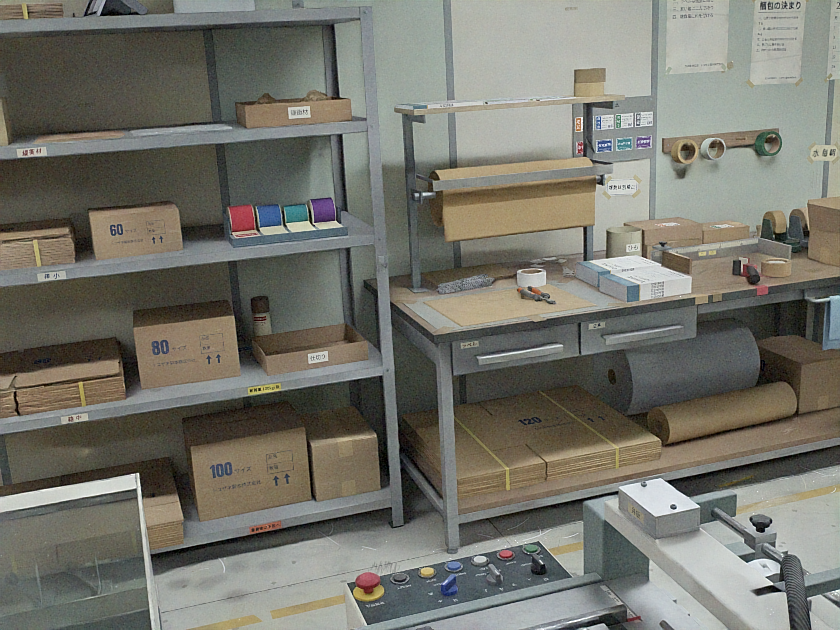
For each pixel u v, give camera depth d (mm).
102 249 2976
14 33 2749
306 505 3402
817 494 3542
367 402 3903
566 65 3819
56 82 3246
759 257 3789
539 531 3380
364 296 3787
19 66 3199
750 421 3734
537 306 3240
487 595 1441
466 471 3328
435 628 1308
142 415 3621
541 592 1373
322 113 3061
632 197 4061
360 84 3576
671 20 3913
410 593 1457
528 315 3132
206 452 3264
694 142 4009
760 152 4146
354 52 3540
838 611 2827
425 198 3395
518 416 3795
